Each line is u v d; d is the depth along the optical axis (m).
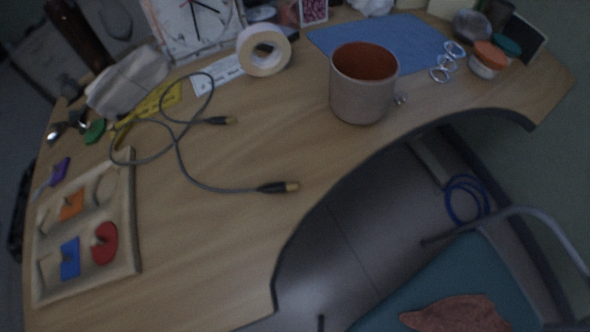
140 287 0.184
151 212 0.225
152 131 0.283
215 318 0.177
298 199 0.237
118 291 0.177
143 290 0.182
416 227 0.970
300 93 0.309
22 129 0.706
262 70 0.315
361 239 0.949
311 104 0.299
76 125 0.294
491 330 0.364
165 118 0.291
